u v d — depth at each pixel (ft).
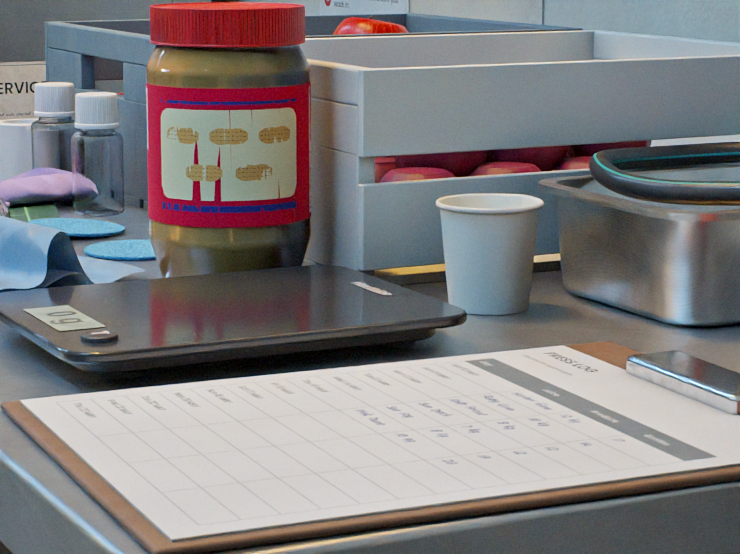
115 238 4.389
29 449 2.639
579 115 3.929
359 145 3.726
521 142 3.876
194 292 3.439
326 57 4.676
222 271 3.713
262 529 2.249
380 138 3.729
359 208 3.748
